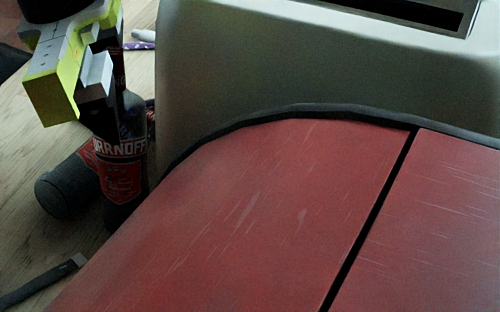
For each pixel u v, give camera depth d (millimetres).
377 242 285
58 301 329
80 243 538
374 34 420
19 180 597
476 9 456
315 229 297
